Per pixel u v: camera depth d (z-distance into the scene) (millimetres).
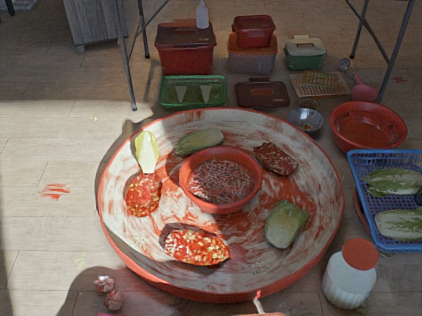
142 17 2534
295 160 2040
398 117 2078
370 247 1372
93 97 2434
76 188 1911
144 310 1483
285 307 1490
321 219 1774
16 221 1772
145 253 1650
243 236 1709
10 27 3107
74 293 1530
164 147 2111
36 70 2651
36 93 2464
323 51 2553
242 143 2133
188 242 1637
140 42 2917
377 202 1689
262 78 2538
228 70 2653
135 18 3192
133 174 1970
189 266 1607
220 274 1582
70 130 2214
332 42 2914
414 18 3214
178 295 1500
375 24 3122
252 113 2206
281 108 2358
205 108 2204
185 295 1481
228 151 1925
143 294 1527
